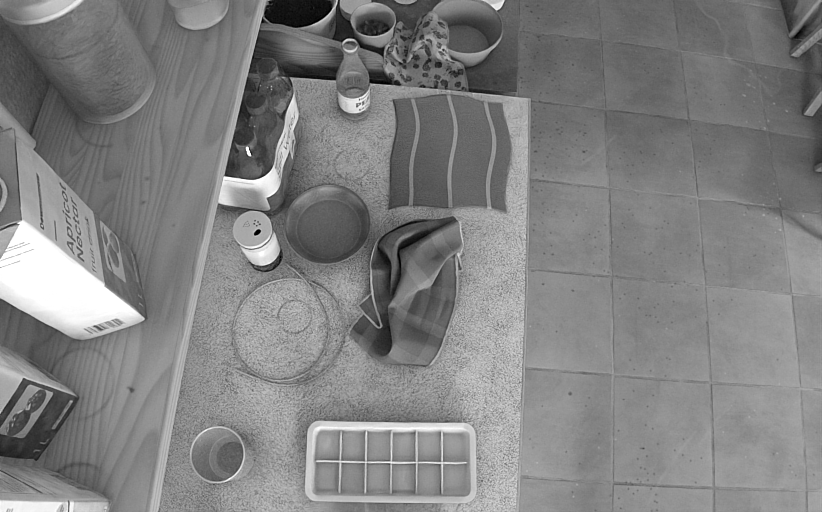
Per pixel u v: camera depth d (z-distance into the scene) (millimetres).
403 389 994
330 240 1076
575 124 2220
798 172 2170
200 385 992
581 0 2429
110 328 541
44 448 510
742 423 1854
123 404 529
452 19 1280
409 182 1119
